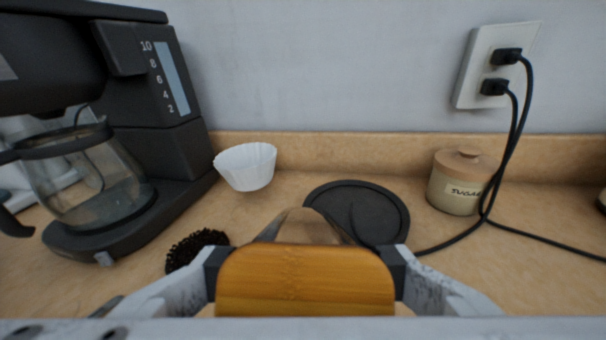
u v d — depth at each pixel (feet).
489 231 1.055
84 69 0.855
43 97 0.774
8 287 0.979
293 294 0.237
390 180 1.503
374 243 0.981
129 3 1.399
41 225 1.351
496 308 0.201
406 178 1.510
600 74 1.071
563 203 1.184
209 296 0.283
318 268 0.240
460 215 1.146
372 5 1.128
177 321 0.165
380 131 1.464
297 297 0.237
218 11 1.307
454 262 0.925
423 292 0.255
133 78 1.091
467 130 1.344
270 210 1.315
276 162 1.726
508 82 1.019
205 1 1.294
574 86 1.118
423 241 1.032
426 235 1.062
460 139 1.318
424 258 0.952
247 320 0.166
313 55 1.317
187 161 1.338
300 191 1.467
